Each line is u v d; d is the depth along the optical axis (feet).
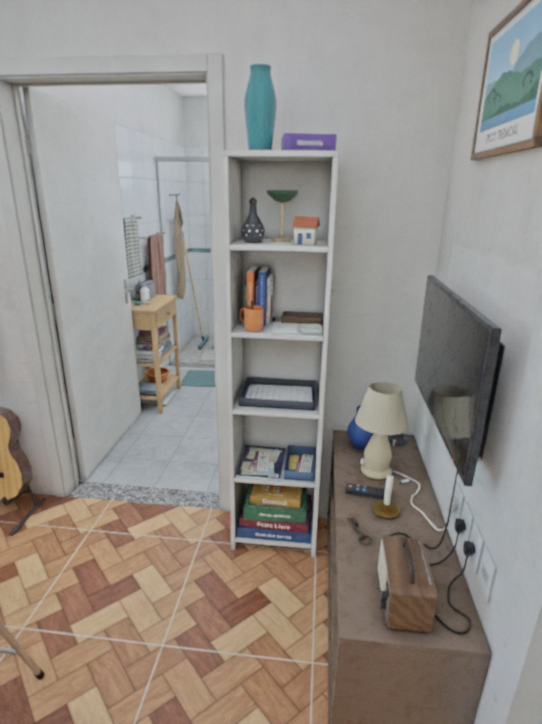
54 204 7.594
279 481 6.924
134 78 6.254
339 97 5.922
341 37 5.691
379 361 7.098
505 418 3.899
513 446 3.714
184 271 15.403
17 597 6.531
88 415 9.123
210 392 13.305
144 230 12.707
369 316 6.872
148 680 5.448
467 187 5.269
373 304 6.803
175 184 15.114
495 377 4.140
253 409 6.608
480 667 3.929
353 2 5.551
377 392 5.813
